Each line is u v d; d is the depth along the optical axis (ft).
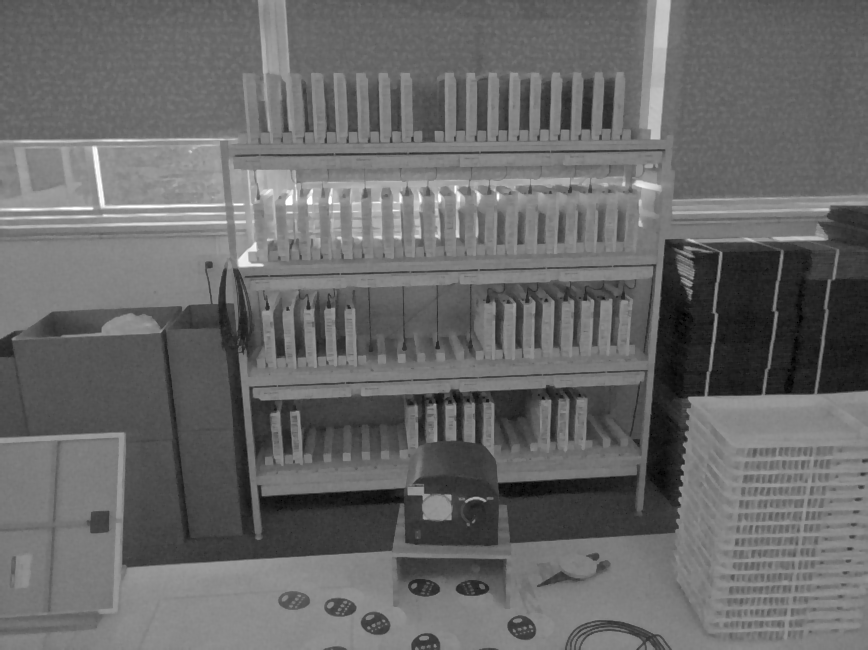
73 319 11.403
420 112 11.402
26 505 6.069
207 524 11.207
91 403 10.301
